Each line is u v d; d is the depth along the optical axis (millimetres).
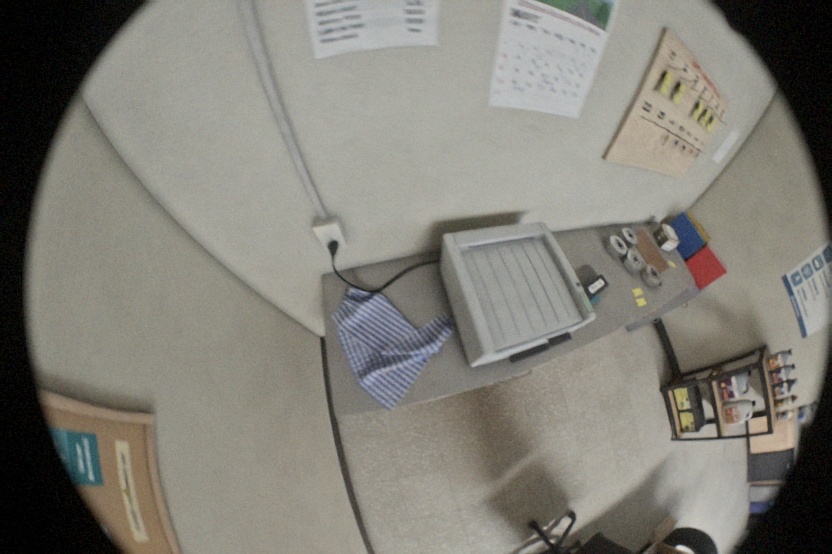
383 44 240
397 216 649
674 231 869
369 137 409
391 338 695
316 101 303
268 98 259
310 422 910
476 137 462
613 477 967
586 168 596
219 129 259
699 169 597
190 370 357
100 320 130
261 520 335
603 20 166
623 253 831
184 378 329
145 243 261
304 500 578
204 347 431
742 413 435
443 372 652
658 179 671
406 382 636
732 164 484
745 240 547
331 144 396
